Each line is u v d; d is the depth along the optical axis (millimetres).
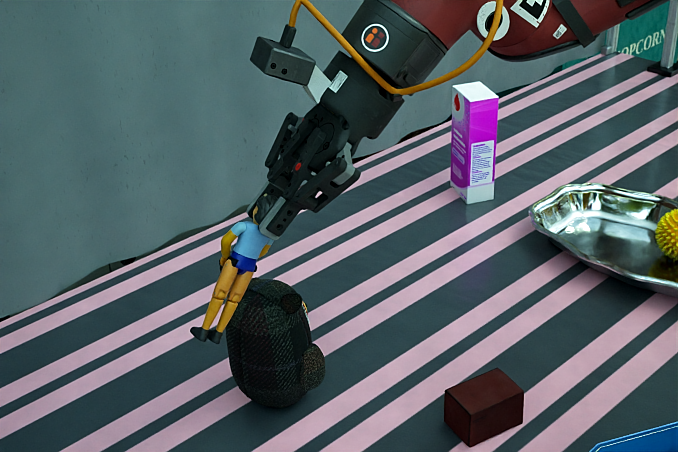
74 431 1029
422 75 757
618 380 1065
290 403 1024
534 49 828
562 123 1723
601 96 1832
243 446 996
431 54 746
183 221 1411
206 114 1351
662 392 1043
